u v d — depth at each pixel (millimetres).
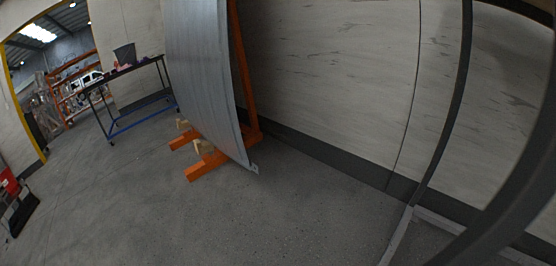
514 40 129
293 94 921
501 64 193
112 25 1807
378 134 639
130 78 2314
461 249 57
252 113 1149
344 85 671
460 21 251
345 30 556
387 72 512
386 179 682
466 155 366
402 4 363
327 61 680
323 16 590
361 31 514
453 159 412
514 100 183
